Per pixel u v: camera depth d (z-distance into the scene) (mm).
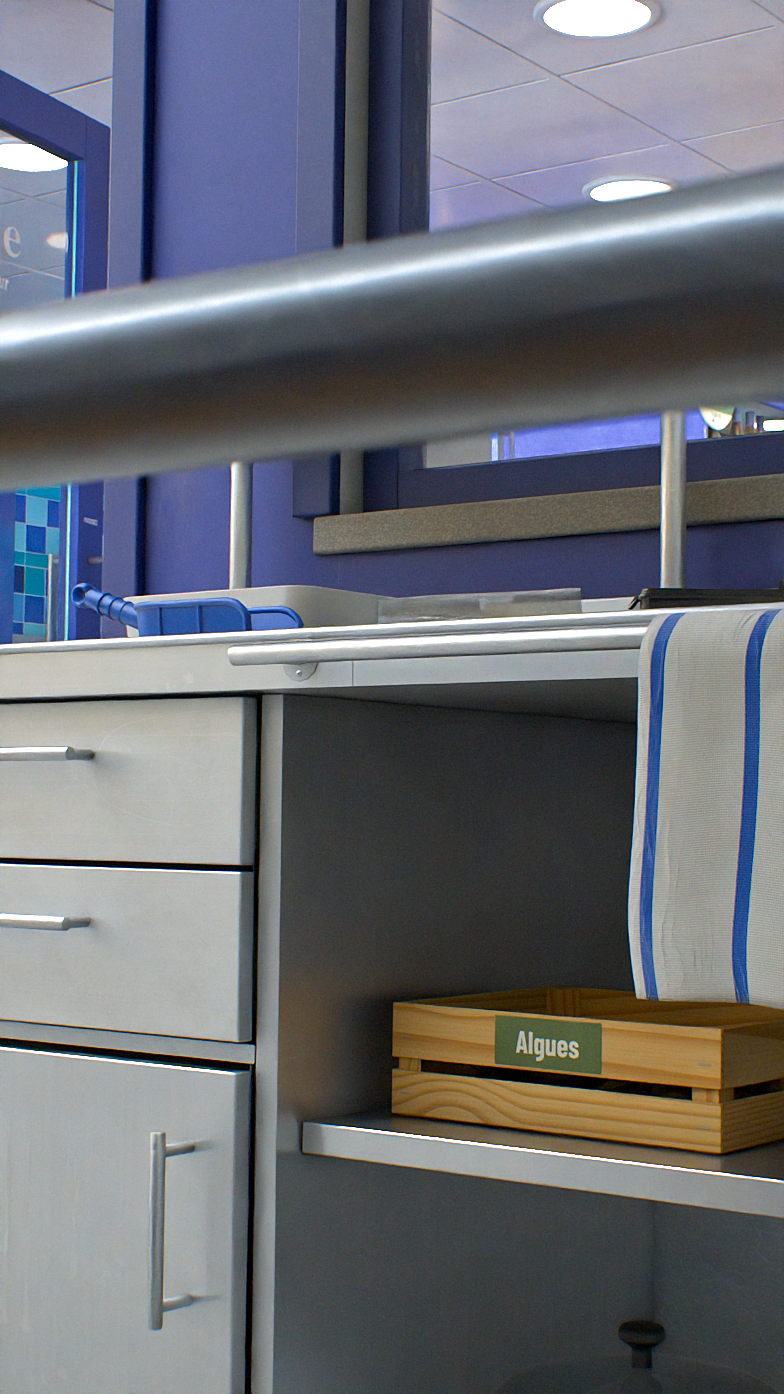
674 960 1312
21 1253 1753
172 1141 1661
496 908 1879
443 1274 1801
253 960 1668
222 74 2537
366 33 2458
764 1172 1436
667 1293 2084
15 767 1790
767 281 215
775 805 1280
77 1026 1733
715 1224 2056
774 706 1285
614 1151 1519
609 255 227
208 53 2553
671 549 2065
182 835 1674
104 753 1729
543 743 1949
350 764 1711
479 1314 1844
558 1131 1588
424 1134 1588
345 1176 1694
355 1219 1703
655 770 1327
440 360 240
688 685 1318
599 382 232
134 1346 1674
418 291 241
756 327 218
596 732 2026
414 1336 1765
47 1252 1736
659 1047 1538
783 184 218
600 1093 1567
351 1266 1698
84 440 277
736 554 2097
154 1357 1661
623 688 1537
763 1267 2024
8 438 284
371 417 251
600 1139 1570
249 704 1649
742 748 1299
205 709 1666
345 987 1699
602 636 1371
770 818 1281
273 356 254
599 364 230
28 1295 1746
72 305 280
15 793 1788
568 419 242
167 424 268
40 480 291
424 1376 1775
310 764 1669
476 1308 1840
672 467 2069
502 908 1887
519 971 1908
